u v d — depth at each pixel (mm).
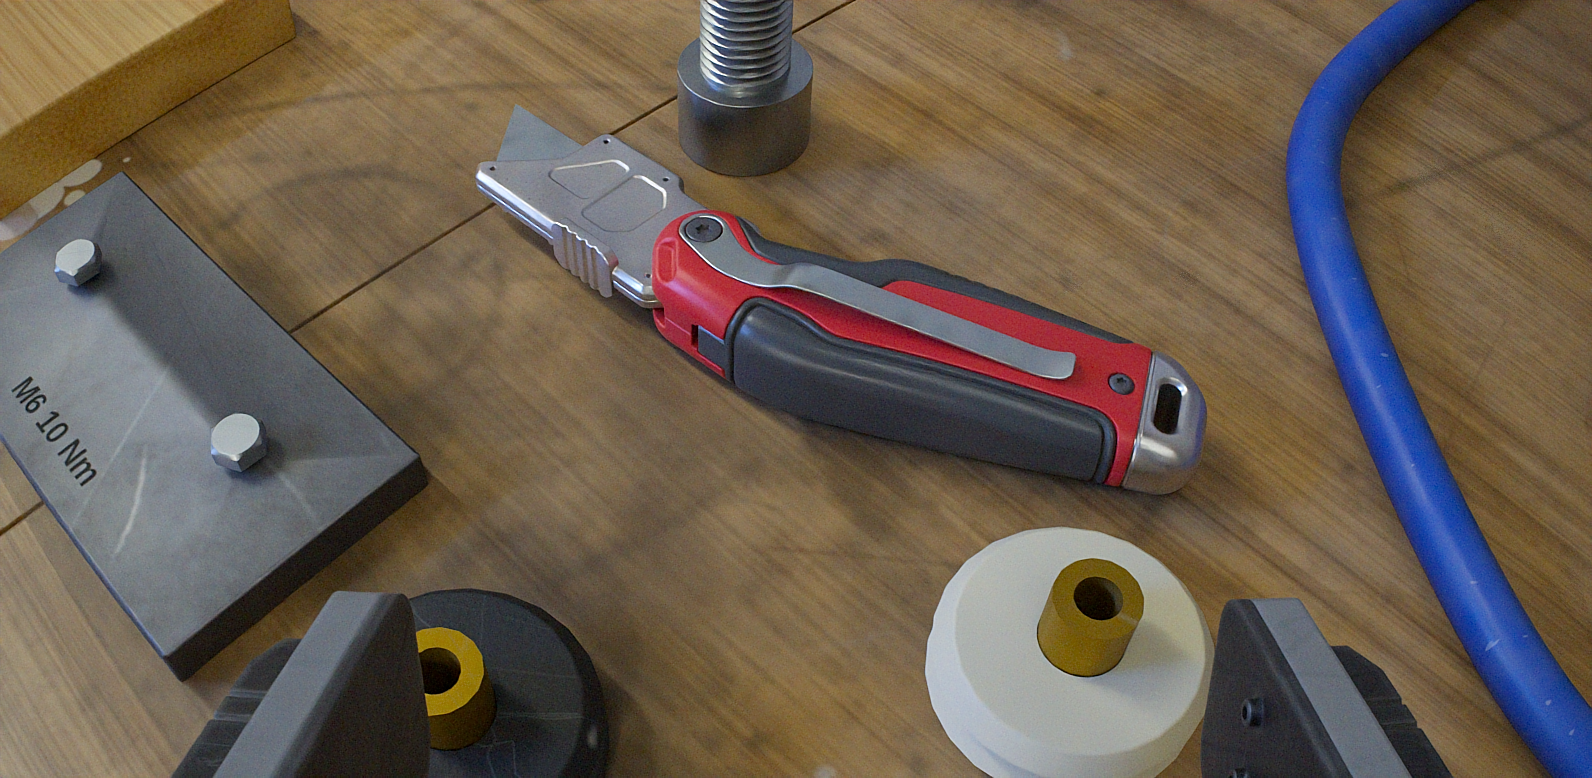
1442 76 347
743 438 256
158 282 262
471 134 308
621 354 267
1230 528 248
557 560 237
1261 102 331
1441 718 223
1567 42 368
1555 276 298
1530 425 268
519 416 257
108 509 226
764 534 243
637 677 224
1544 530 250
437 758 195
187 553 222
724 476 250
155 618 213
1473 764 217
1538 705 209
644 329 272
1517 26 370
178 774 102
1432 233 304
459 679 191
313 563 229
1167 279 288
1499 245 304
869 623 232
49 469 231
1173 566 242
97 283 261
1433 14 348
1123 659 212
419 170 299
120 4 306
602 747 210
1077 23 347
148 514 226
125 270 263
